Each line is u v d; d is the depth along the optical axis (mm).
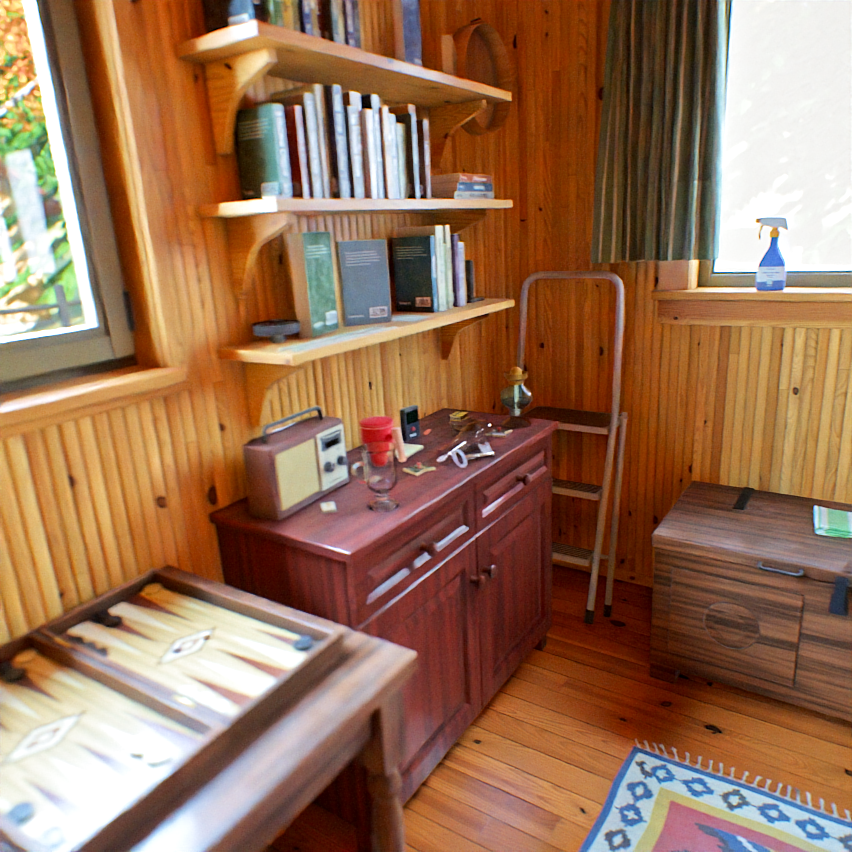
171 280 1368
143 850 760
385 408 2053
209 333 1484
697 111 2016
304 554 1404
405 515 1462
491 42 2257
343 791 1553
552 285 2558
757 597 1867
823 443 2190
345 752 1020
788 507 2109
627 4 2081
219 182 1461
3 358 1177
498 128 2297
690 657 2033
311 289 1553
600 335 2507
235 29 1233
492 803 1703
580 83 2308
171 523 1465
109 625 1190
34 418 1146
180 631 1171
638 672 2162
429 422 2152
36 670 1085
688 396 2388
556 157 2420
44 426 1192
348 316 1720
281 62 1412
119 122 1268
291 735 922
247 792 831
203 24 1383
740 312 2205
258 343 1539
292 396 1717
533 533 2069
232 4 1303
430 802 1716
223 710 956
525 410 2764
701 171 2112
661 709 1994
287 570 1450
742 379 2274
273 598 1504
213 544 1567
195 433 1490
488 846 1586
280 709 974
